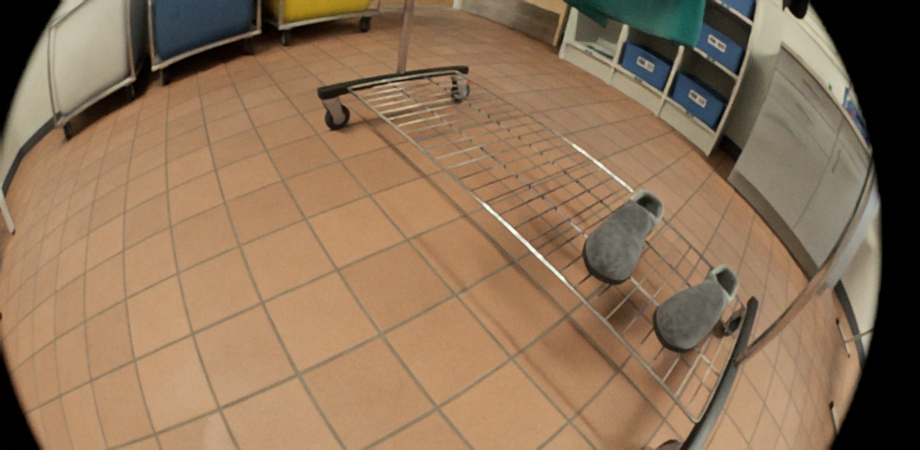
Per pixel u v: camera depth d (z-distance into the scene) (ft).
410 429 1.567
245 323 1.800
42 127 2.831
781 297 2.537
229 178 2.587
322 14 4.891
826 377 1.662
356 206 2.538
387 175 2.815
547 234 2.603
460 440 1.554
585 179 3.197
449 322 2.012
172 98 3.595
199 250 2.072
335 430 1.503
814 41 1.645
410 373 1.774
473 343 1.939
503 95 4.234
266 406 1.511
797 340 2.106
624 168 3.507
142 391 1.330
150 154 2.722
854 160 1.372
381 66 4.449
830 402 1.347
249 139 2.983
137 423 1.184
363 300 2.034
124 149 2.759
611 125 4.261
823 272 0.790
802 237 2.878
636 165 3.622
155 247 2.011
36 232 1.702
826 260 0.773
